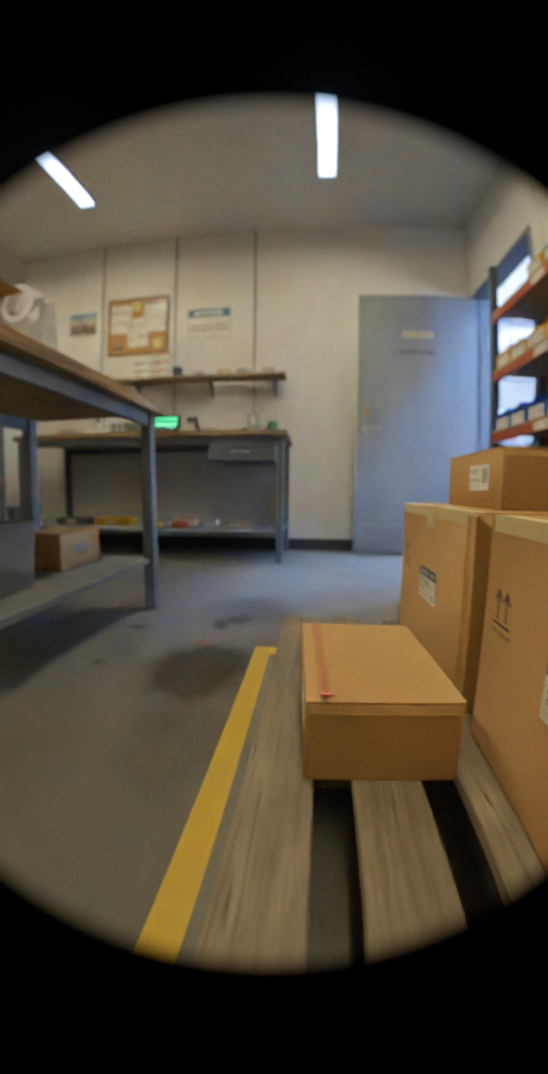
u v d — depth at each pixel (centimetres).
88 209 254.6
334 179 233.2
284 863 35.0
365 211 275.3
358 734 46.2
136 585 202.6
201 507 337.4
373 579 221.5
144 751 72.0
